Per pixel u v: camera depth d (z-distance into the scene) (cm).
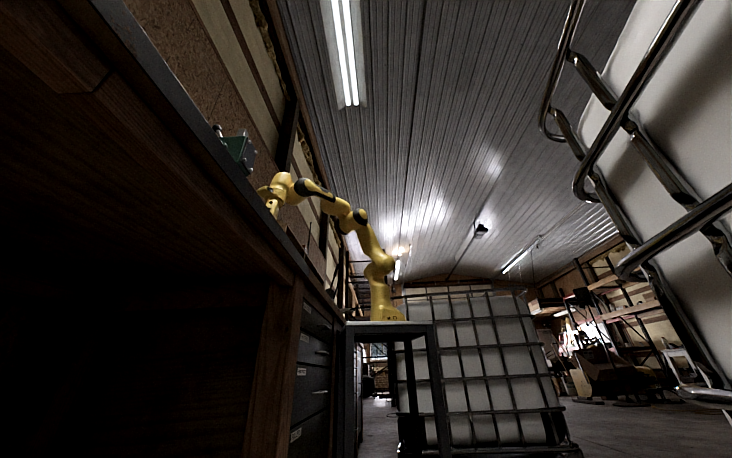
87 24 25.0
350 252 896.0
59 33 23.3
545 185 710.9
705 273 38.6
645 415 337.9
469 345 214.8
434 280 1351.0
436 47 375.1
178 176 36.8
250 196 51.4
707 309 39.2
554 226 863.1
